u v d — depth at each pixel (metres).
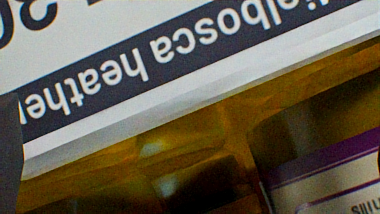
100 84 0.138
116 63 0.137
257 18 0.130
